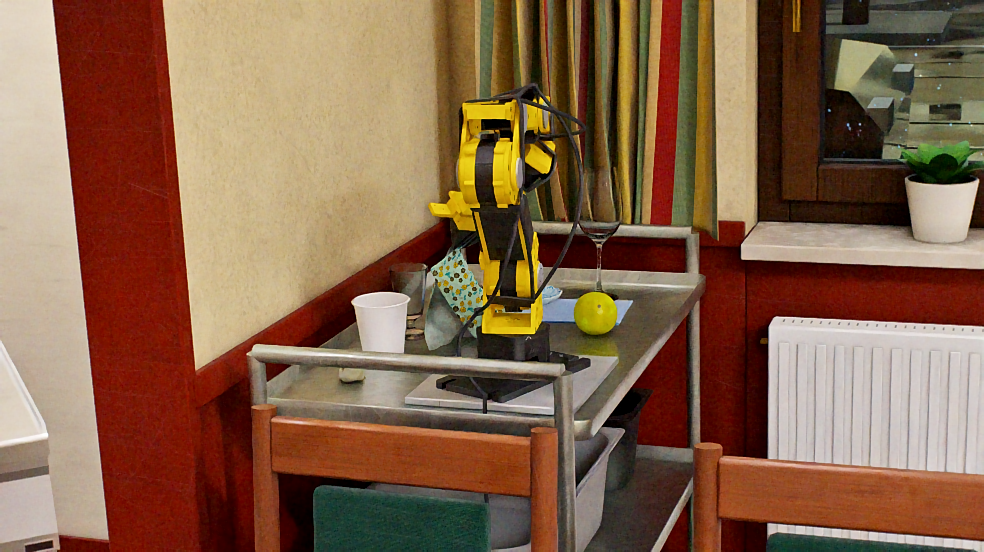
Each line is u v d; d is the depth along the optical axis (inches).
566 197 115.09
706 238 116.79
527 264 87.55
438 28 118.17
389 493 77.88
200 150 84.78
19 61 133.20
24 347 140.36
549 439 74.21
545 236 120.91
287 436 79.08
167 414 84.11
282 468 79.45
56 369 139.81
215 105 86.14
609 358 92.78
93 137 81.38
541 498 74.62
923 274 112.86
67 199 135.03
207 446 86.94
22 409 104.51
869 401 111.80
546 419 81.07
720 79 114.18
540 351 89.00
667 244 117.95
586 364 91.06
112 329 83.92
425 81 116.08
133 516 86.51
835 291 115.25
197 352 85.42
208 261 86.15
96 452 140.62
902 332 109.98
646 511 104.43
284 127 94.29
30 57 132.75
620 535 100.79
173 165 81.00
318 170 99.10
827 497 69.98
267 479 79.78
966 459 110.41
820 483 69.99
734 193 115.91
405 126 112.71
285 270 95.25
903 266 113.19
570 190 113.27
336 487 78.91
